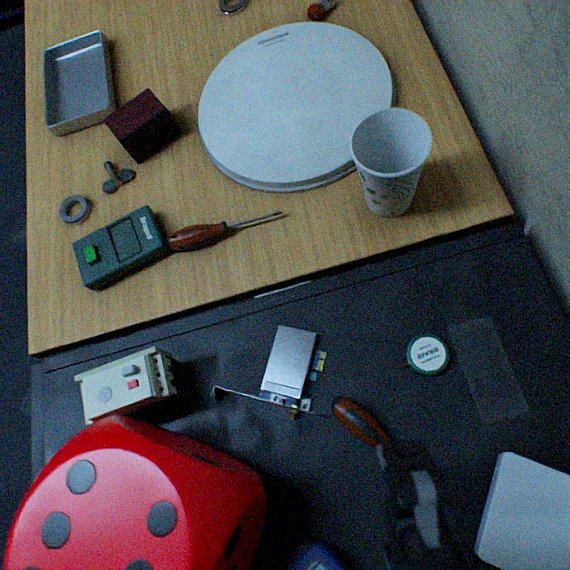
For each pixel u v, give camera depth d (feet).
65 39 2.573
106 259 1.920
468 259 1.714
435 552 0.799
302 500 1.537
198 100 2.233
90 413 1.520
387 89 1.958
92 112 2.228
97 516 1.127
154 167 2.142
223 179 2.046
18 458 4.910
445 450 1.509
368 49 2.052
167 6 2.509
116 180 2.111
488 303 1.645
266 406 1.667
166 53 2.386
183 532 1.078
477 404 1.538
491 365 1.572
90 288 1.926
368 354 1.662
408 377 1.609
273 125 2.005
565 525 1.318
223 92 2.124
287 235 1.890
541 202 1.664
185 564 1.054
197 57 2.334
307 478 1.558
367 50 2.051
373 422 1.513
